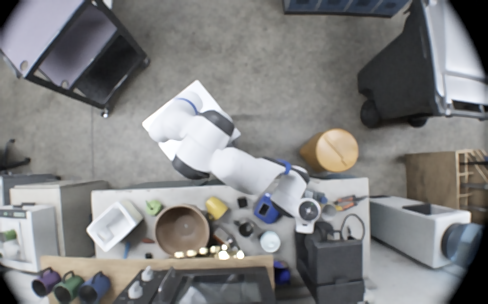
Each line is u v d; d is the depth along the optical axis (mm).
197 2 2260
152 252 1252
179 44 2241
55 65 1553
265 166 680
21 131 2208
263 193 1266
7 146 2109
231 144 2049
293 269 1248
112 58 2038
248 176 614
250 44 2240
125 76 2024
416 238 1361
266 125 2206
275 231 1257
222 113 626
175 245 1198
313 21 2250
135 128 2206
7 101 2222
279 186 835
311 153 1946
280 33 2245
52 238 1437
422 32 1216
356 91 2220
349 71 2228
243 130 2204
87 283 728
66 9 1177
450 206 1629
